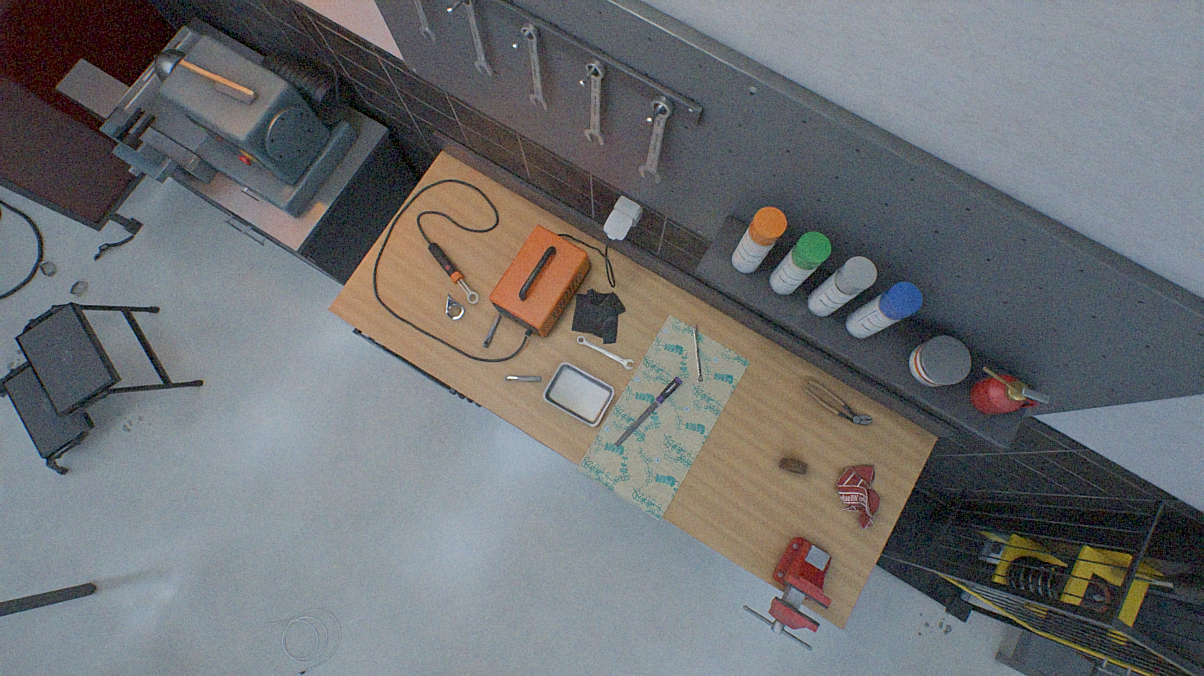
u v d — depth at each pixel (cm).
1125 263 97.9
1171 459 146.3
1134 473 163.2
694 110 119.1
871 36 87.8
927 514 294.0
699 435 212.7
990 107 87.4
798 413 214.6
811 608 202.0
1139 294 99.4
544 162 193.7
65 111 258.5
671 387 212.8
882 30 85.9
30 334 267.7
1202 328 98.4
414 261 224.4
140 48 272.0
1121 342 112.7
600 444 211.8
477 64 146.4
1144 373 117.1
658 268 216.9
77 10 243.1
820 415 214.6
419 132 235.4
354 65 209.7
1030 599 179.0
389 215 284.7
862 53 91.2
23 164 254.9
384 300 221.4
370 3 164.2
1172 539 171.5
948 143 97.5
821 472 210.7
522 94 155.5
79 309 271.6
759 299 148.1
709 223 162.4
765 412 214.6
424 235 224.6
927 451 212.4
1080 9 69.5
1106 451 160.8
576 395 214.8
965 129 93.3
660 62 113.9
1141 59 70.7
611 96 133.5
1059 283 107.6
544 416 213.7
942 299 133.0
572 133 159.6
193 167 230.1
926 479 278.5
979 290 122.6
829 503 208.7
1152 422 136.6
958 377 137.5
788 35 95.9
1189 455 140.4
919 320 146.8
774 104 107.0
